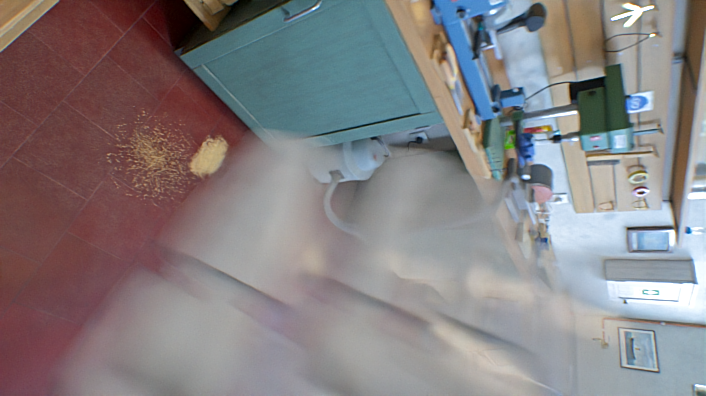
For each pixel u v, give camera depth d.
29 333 0.961
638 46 1.318
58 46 1.055
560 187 2.039
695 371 2.773
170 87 1.319
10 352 0.929
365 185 2.195
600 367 3.067
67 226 1.043
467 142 1.242
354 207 2.137
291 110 1.347
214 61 1.246
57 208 1.027
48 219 1.010
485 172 1.366
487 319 0.062
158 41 1.294
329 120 1.337
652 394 2.820
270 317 1.622
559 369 0.064
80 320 1.054
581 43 1.348
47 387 0.984
